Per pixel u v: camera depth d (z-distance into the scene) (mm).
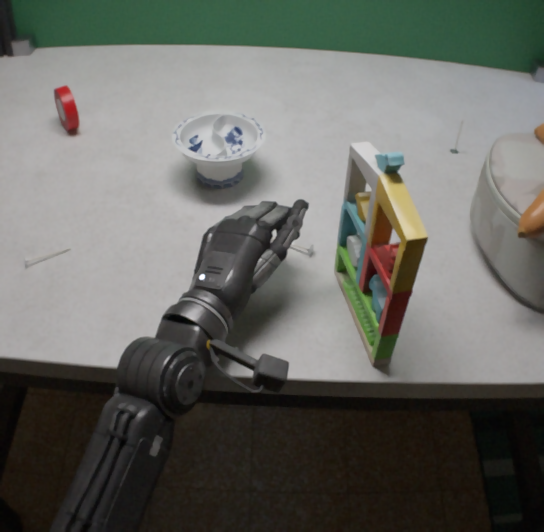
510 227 628
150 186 794
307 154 858
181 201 773
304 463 1351
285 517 1252
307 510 1265
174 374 489
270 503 1275
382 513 1261
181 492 1285
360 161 541
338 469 1341
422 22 1061
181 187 794
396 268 496
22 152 848
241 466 1340
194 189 791
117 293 656
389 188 495
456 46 1092
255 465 1343
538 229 566
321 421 1433
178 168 824
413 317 646
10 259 688
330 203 780
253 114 933
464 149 890
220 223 603
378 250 540
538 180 637
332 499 1286
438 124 939
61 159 836
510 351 615
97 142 868
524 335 631
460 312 653
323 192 796
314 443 1389
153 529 1216
